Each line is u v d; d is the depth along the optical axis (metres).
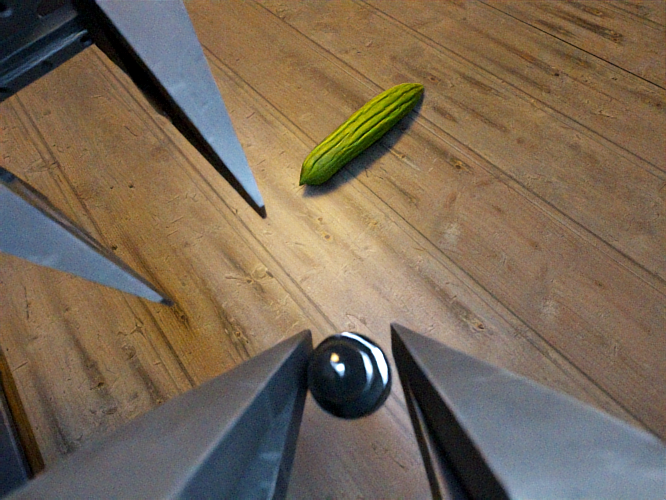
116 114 0.430
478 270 0.308
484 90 0.413
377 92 0.422
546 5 0.484
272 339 0.290
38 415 0.273
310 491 0.240
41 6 0.502
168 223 0.350
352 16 0.498
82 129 0.421
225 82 0.446
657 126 0.373
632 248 0.310
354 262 0.319
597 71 0.417
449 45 0.455
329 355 0.068
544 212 0.332
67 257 0.079
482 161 0.364
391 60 0.448
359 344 0.085
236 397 0.060
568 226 0.324
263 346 0.288
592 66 0.422
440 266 0.312
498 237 0.322
